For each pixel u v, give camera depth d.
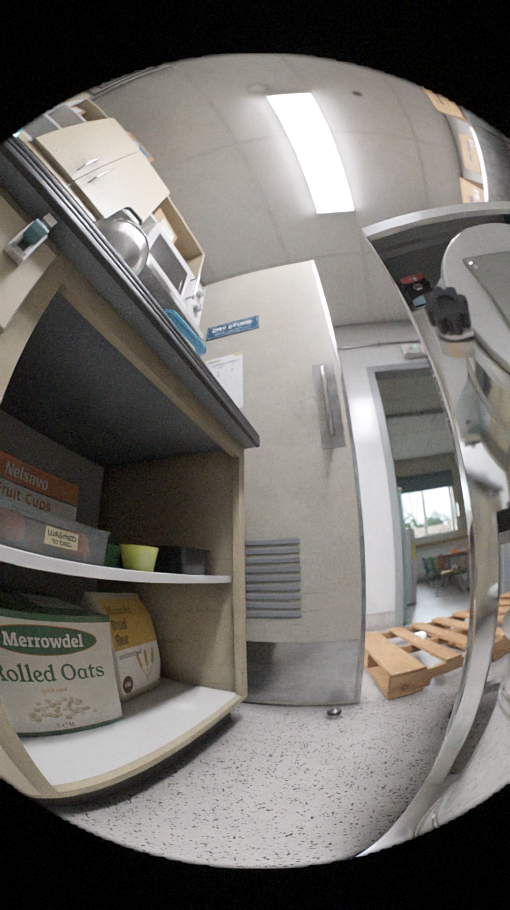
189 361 0.547
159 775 0.269
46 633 0.325
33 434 0.749
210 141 0.873
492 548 0.233
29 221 0.172
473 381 0.285
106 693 0.383
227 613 0.765
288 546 0.949
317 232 1.695
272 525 0.988
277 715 0.674
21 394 0.570
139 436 0.841
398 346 2.440
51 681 0.281
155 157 0.929
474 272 0.176
